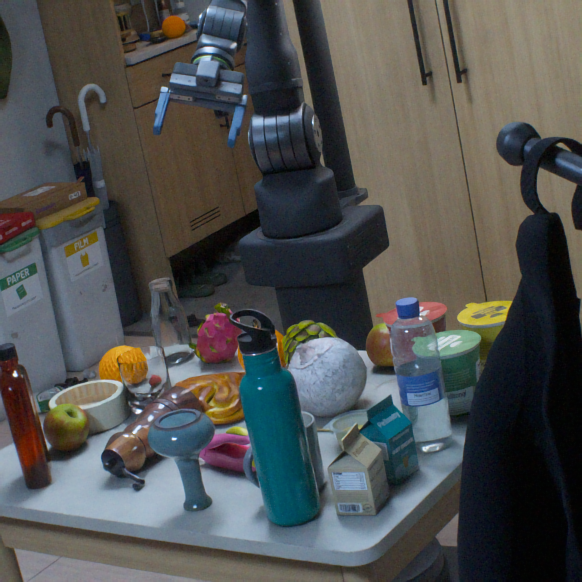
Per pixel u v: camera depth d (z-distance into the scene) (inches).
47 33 207.14
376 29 141.02
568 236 137.54
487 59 135.71
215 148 217.28
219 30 93.48
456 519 134.85
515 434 26.63
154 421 87.31
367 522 74.55
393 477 77.79
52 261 189.76
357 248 108.63
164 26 211.53
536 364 26.29
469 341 84.11
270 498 75.32
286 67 105.81
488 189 140.51
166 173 208.25
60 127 210.98
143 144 204.62
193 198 213.24
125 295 210.13
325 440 85.48
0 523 89.16
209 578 80.64
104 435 92.81
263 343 73.14
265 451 74.37
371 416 77.62
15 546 89.16
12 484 87.98
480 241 143.00
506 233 141.11
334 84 113.39
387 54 141.34
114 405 93.69
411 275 148.76
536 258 24.84
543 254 24.65
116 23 200.30
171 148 209.07
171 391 89.74
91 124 208.52
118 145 207.12
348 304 110.31
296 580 77.08
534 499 26.99
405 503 75.74
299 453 74.65
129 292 210.60
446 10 134.28
